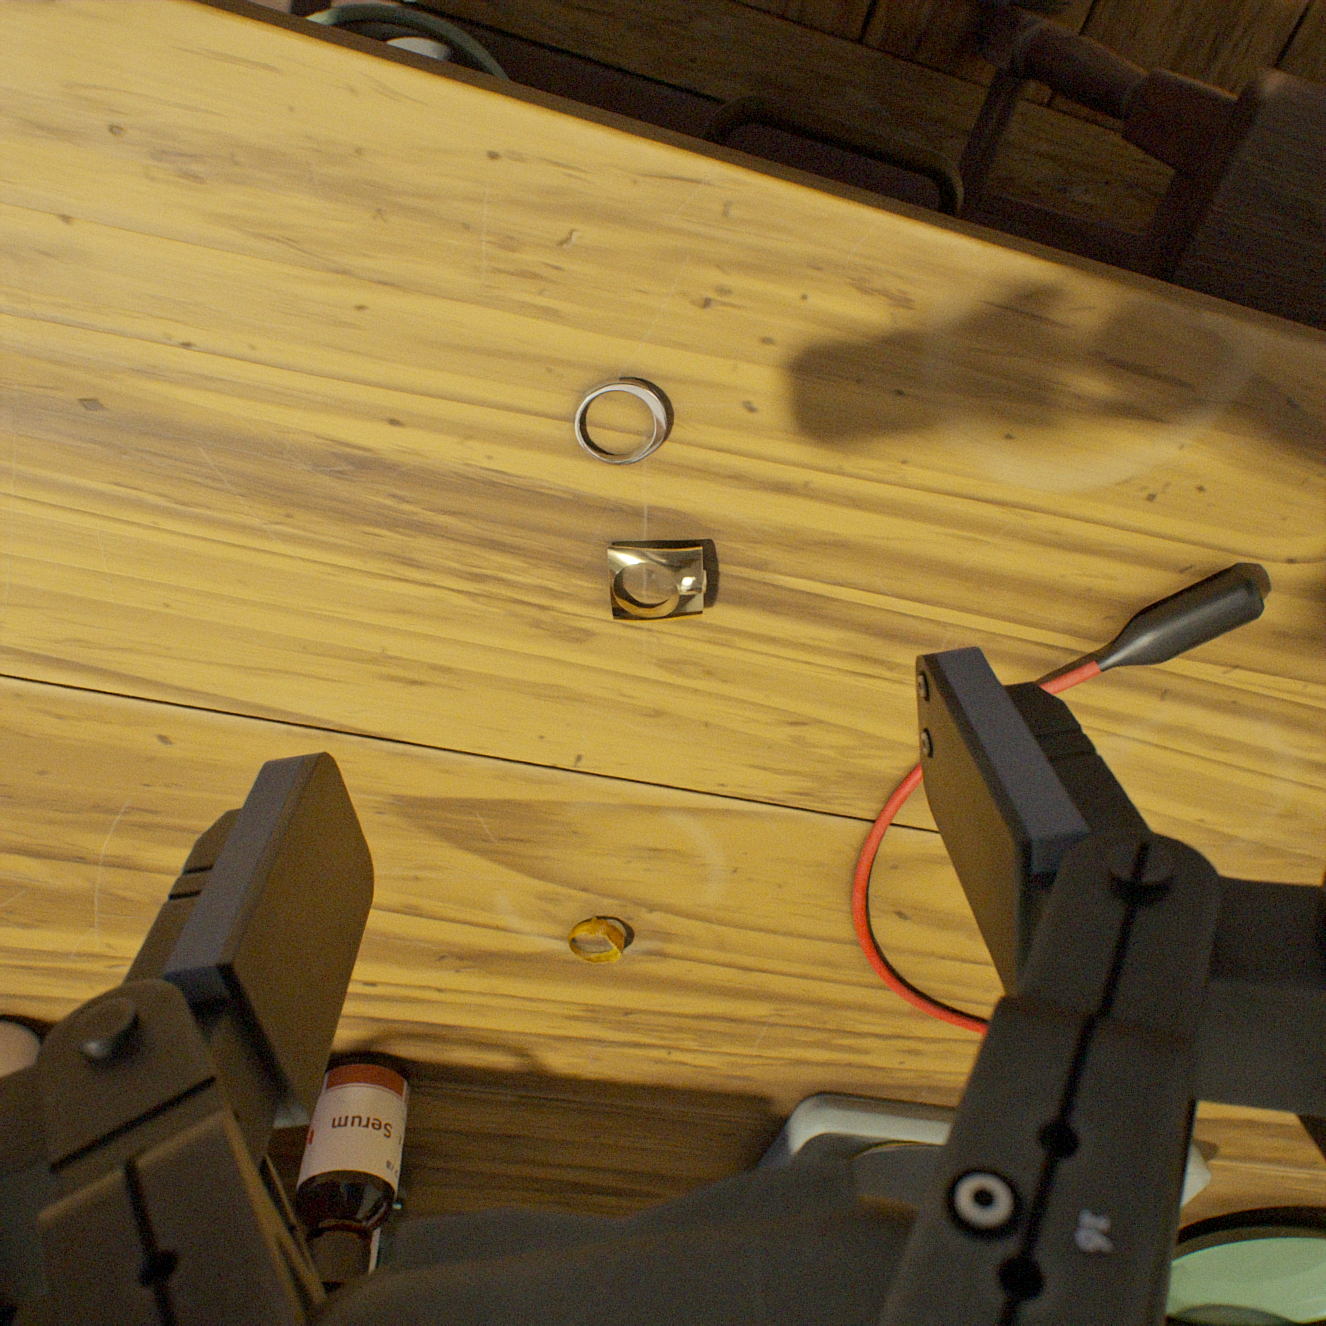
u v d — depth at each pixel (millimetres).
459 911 359
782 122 300
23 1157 90
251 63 211
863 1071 431
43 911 346
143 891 344
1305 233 525
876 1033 416
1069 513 284
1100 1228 60
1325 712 332
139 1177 74
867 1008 406
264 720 307
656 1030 406
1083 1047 70
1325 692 327
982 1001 409
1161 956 82
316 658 295
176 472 260
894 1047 423
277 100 215
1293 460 279
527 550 279
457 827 336
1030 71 777
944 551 288
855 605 297
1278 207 517
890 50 872
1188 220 522
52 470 258
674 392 257
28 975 363
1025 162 930
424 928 363
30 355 241
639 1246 70
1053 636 308
